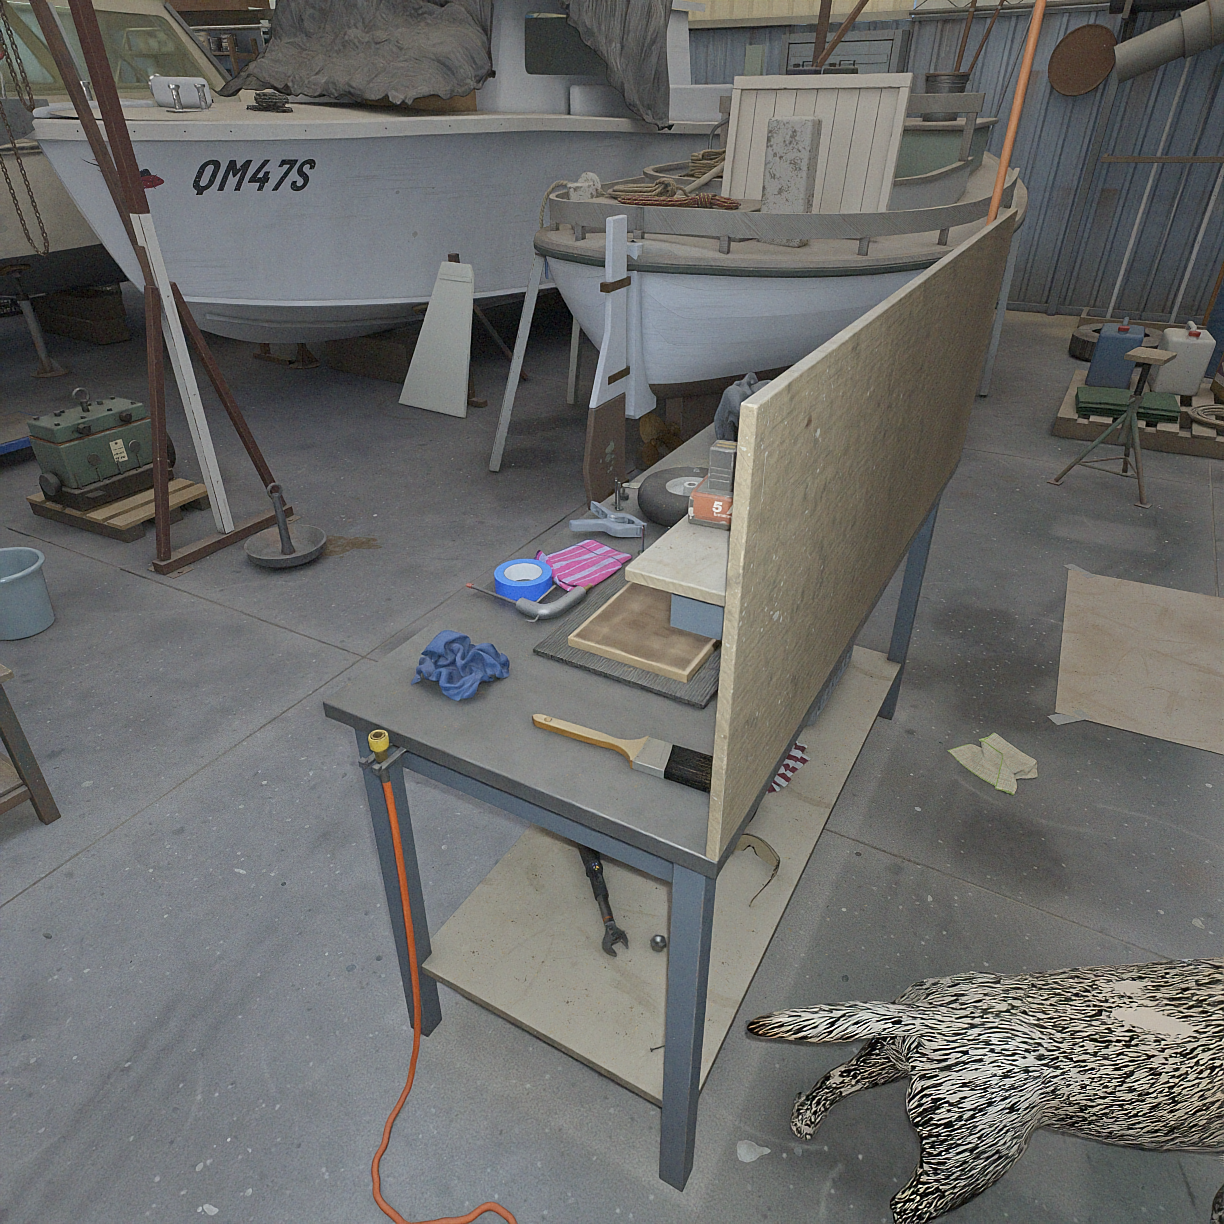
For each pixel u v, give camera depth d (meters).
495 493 4.425
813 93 3.841
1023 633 3.279
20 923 2.155
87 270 6.598
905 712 2.861
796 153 3.463
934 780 2.580
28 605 3.202
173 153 4.242
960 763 2.646
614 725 1.381
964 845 2.361
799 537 1.083
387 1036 1.888
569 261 3.682
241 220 4.605
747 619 0.973
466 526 4.087
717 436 2.482
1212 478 4.563
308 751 2.693
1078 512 4.211
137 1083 1.811
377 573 3.687
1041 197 7.580
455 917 1.880
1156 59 5.812
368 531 4.039
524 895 1.930
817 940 2.096
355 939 2.100
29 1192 1.646
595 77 5.935
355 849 2.346
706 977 1.363
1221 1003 1.368
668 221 3.415
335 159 4.551
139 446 4.158
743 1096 1.777
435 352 5.421
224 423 5.334
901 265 3.644
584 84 5.848
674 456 2.405
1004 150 1.955
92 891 2.235
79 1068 1.841
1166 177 7.128
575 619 1.640
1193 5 6.042
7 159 5.372
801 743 2.379
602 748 1.333
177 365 3.504
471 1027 1.904
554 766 1.297
